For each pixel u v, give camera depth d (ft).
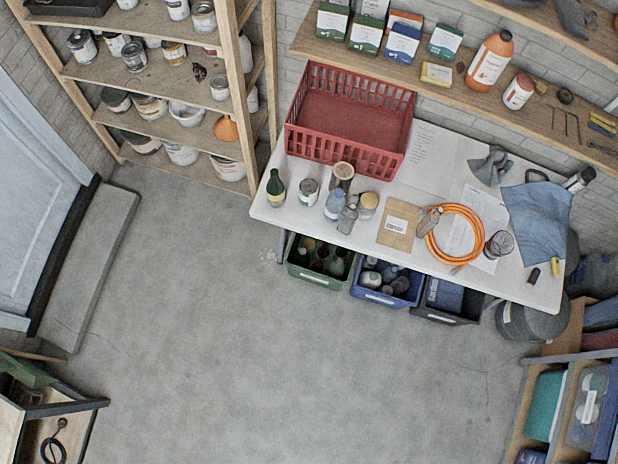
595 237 6.150
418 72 3.587
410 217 4.586
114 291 6.636
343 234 4.514
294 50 3.620
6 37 3.654
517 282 4.386
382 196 4.672
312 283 6.794
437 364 6.404
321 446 5.954
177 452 5.834
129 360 6.279
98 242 6.631
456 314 6.584
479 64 3.243
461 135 4.984
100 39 4.897
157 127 5.796
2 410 3.392
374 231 4.535
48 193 5.823
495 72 3.234
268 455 5.885
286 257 6.016
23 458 5.021
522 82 3.206
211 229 7.040
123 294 6.627
